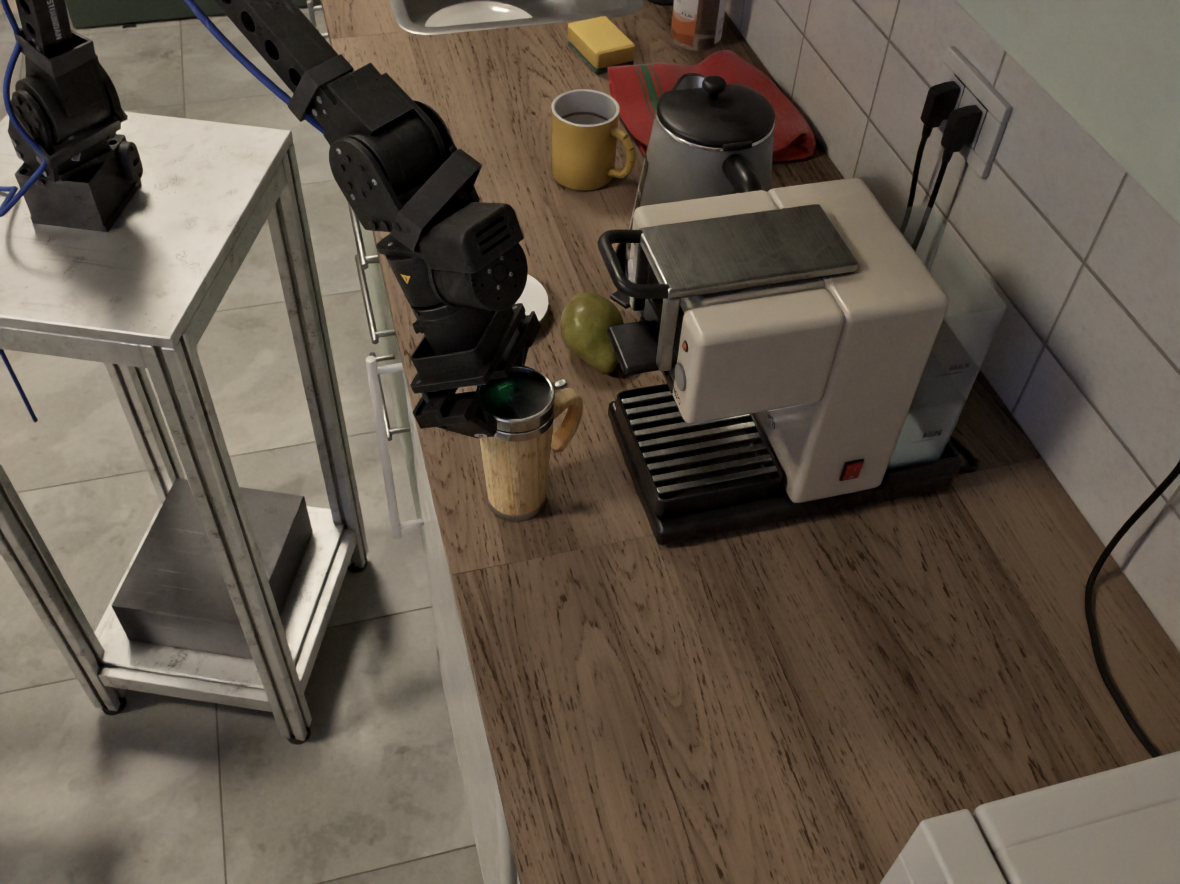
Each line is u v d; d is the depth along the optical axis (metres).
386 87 0.808
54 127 1.117
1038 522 1.038
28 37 1.069
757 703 0.901
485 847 1.398
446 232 0.785
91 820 1.719
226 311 2.509
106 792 1.750
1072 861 0.549
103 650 1.746
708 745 0.874
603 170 1.342
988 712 0.903
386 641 1.953
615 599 0.963
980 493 1.059
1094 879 0.543
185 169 1.320
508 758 0.861
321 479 2.193
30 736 1.808
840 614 0.961
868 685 0.916
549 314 1.206
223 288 1.245
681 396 0.868
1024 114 1.026
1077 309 1.000
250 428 2.276
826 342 0.843
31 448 2.218
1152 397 0.926
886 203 1.303
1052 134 0.992
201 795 1.753
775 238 0.870
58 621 1.617
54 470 2.183
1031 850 0.552
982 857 0.551
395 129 0.799
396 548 2.088
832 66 1.375
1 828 1.705
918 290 0.851
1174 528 0.927
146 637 1.749
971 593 0.981
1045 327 1.050
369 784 1.776
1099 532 1.024
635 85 1.475
